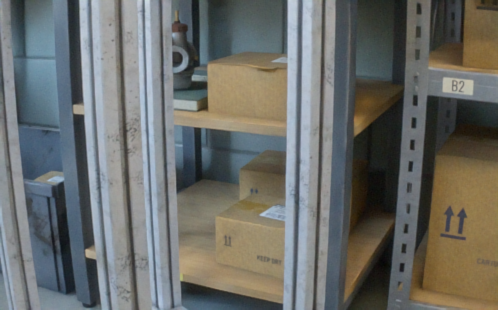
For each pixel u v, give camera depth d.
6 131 0.866
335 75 1.004
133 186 0.615
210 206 1.583
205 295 1.455
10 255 0.901
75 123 1.264
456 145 1.175
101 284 0.654
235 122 1.104
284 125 1.076
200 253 1.326
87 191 1.326
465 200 1.119
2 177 0.869
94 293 1.385
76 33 1.228
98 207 0.623
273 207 1.297
